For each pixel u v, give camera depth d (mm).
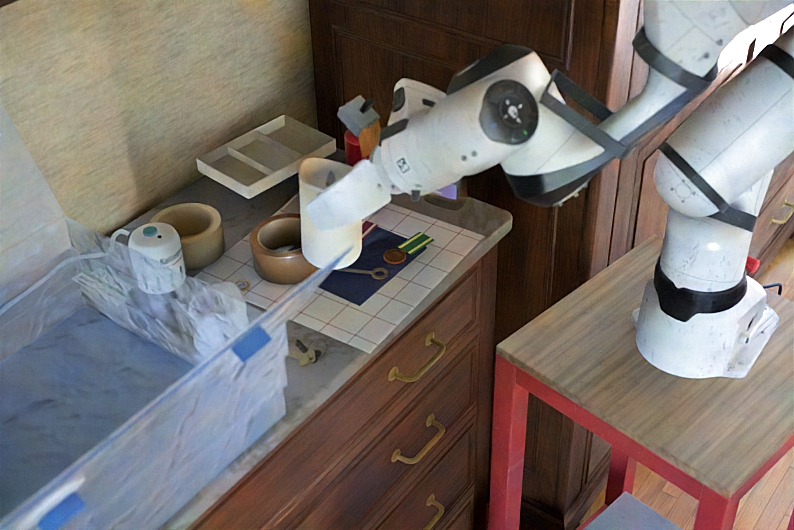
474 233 1587
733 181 1252
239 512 1305
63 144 1499
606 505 2123
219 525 1278
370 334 1412
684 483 1391
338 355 1381
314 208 1233
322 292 1484
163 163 1676
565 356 1535
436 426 1661
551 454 2015
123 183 1620
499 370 1578
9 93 1396
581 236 1704
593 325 1587
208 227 1526
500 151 1098
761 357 1524
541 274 1795
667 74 1091
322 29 1809
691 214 1292
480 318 1697
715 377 1494
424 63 1713
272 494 1355
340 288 1489
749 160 1248
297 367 1365
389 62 1757
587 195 1653
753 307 1504
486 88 1088
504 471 1688
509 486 1704
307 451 1390
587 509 2169
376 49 1759
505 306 1886
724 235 1376
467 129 1093
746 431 1412
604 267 1779
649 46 1090
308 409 1319
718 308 1434
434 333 1578
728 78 1996
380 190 1232
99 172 1572
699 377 1492
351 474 1511
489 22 1597
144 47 1560
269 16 1761
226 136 1776
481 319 1700
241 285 1495
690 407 1449
